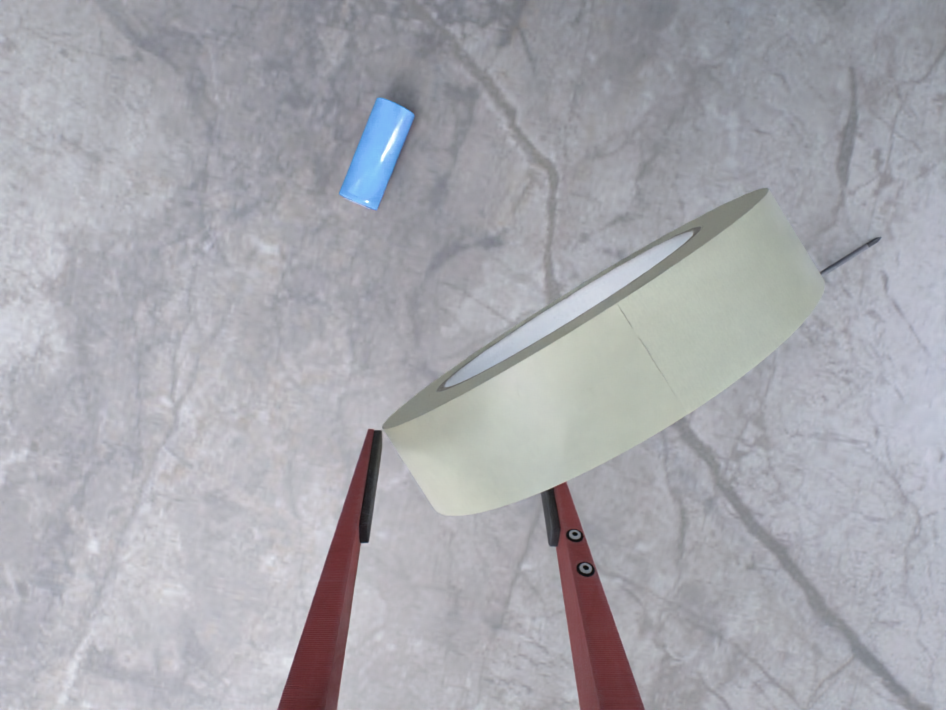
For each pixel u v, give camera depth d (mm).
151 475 457
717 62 441
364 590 470
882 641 484
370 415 458
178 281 445
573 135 443
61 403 451
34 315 445
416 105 438
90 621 466
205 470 458
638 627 478
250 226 443
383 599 471
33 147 434
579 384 125
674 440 465
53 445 453
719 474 469
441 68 437
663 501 469
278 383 454
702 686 484
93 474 456
